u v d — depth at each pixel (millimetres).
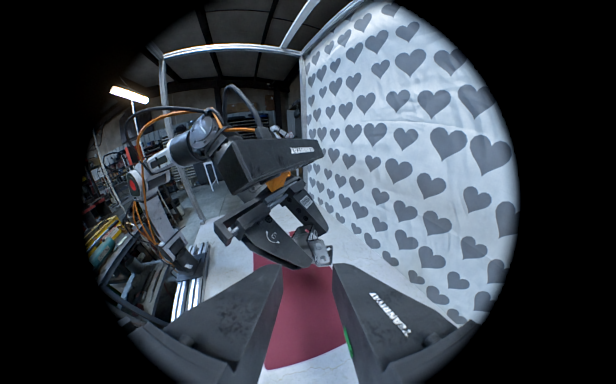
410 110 227
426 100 178
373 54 225
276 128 2245
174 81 1991
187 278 323
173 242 295
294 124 3781
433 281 243
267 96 3606
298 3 622
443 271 216
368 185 451
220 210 2217
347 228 637
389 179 361
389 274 376
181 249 322
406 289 307
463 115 116
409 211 316
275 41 1543
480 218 128
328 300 327
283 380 134
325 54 381
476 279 119
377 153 376
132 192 148
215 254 490
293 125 3926
